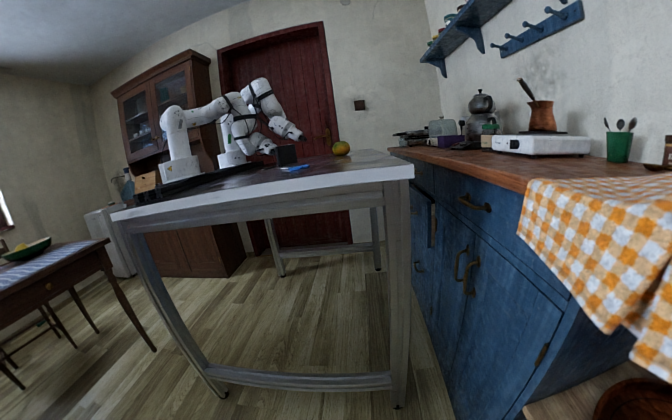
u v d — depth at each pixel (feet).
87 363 2.583
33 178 3.736
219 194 1.423
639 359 0.257
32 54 2.667
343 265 6.007
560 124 1.858
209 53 5.234
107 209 5.449
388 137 5.823
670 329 0.214
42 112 3.827
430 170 2.652
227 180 2.189
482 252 1.532
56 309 4.008
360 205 1.425
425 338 3.266
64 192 4.822
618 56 0.956
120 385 2.330
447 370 2.295
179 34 4.997
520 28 1.974
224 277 5.940
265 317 4.271
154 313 4.371
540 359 0.789
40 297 1.479
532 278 0.949
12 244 3.063
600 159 1.248
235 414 2.228
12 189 3.130
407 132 4.647
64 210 4.806
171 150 2.212
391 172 1.318
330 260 6.367
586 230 0.465
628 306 0.303
